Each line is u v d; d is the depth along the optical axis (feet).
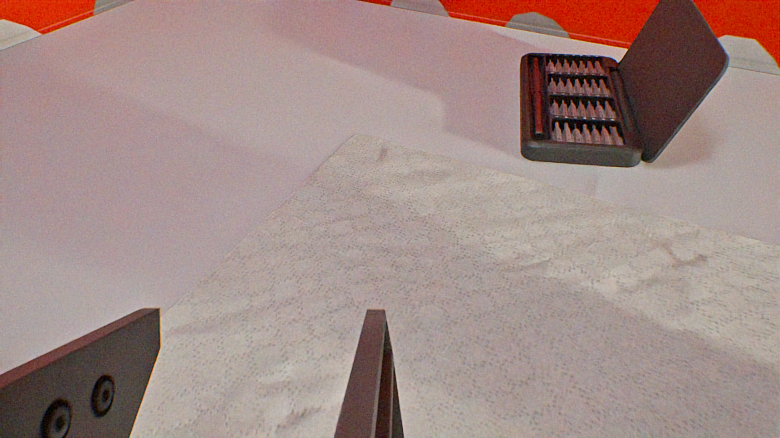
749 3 1.468
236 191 1.193
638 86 1.383
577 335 0.877
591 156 1.209
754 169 1.202
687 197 1.136
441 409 0.785
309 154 1.294
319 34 1.835
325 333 0.893
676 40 1.271
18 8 1.800
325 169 1.241
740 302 0.920
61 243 1.080
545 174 1.209
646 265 0.989
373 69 1.626
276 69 1.643
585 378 0.818
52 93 1.560
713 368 0.826
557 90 1.420
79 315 0.940
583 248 1.026
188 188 1.205
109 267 1.026
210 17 1.975
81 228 1.113
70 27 1.932
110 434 0.378
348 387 0.276
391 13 1.961
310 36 1.824
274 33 1.851
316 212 1.127
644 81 1.360
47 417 0.310
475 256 1.018
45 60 1.728
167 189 1.204
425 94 1.501
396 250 1.035
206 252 1.049
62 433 0.322
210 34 1.857
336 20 1.925
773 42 1.490
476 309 0.922
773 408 0.775
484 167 1.231
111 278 1.004
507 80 1.550
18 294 0.981
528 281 0.967
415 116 1.414
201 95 1.530
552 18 1.747
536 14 1.765
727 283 0.952
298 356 0.860
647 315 0.904
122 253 1.054
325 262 1.016
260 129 1.385
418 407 0.789
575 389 0.804
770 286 0.944
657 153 1.179
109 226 1.115
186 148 1.327
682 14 1.287
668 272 0.975
